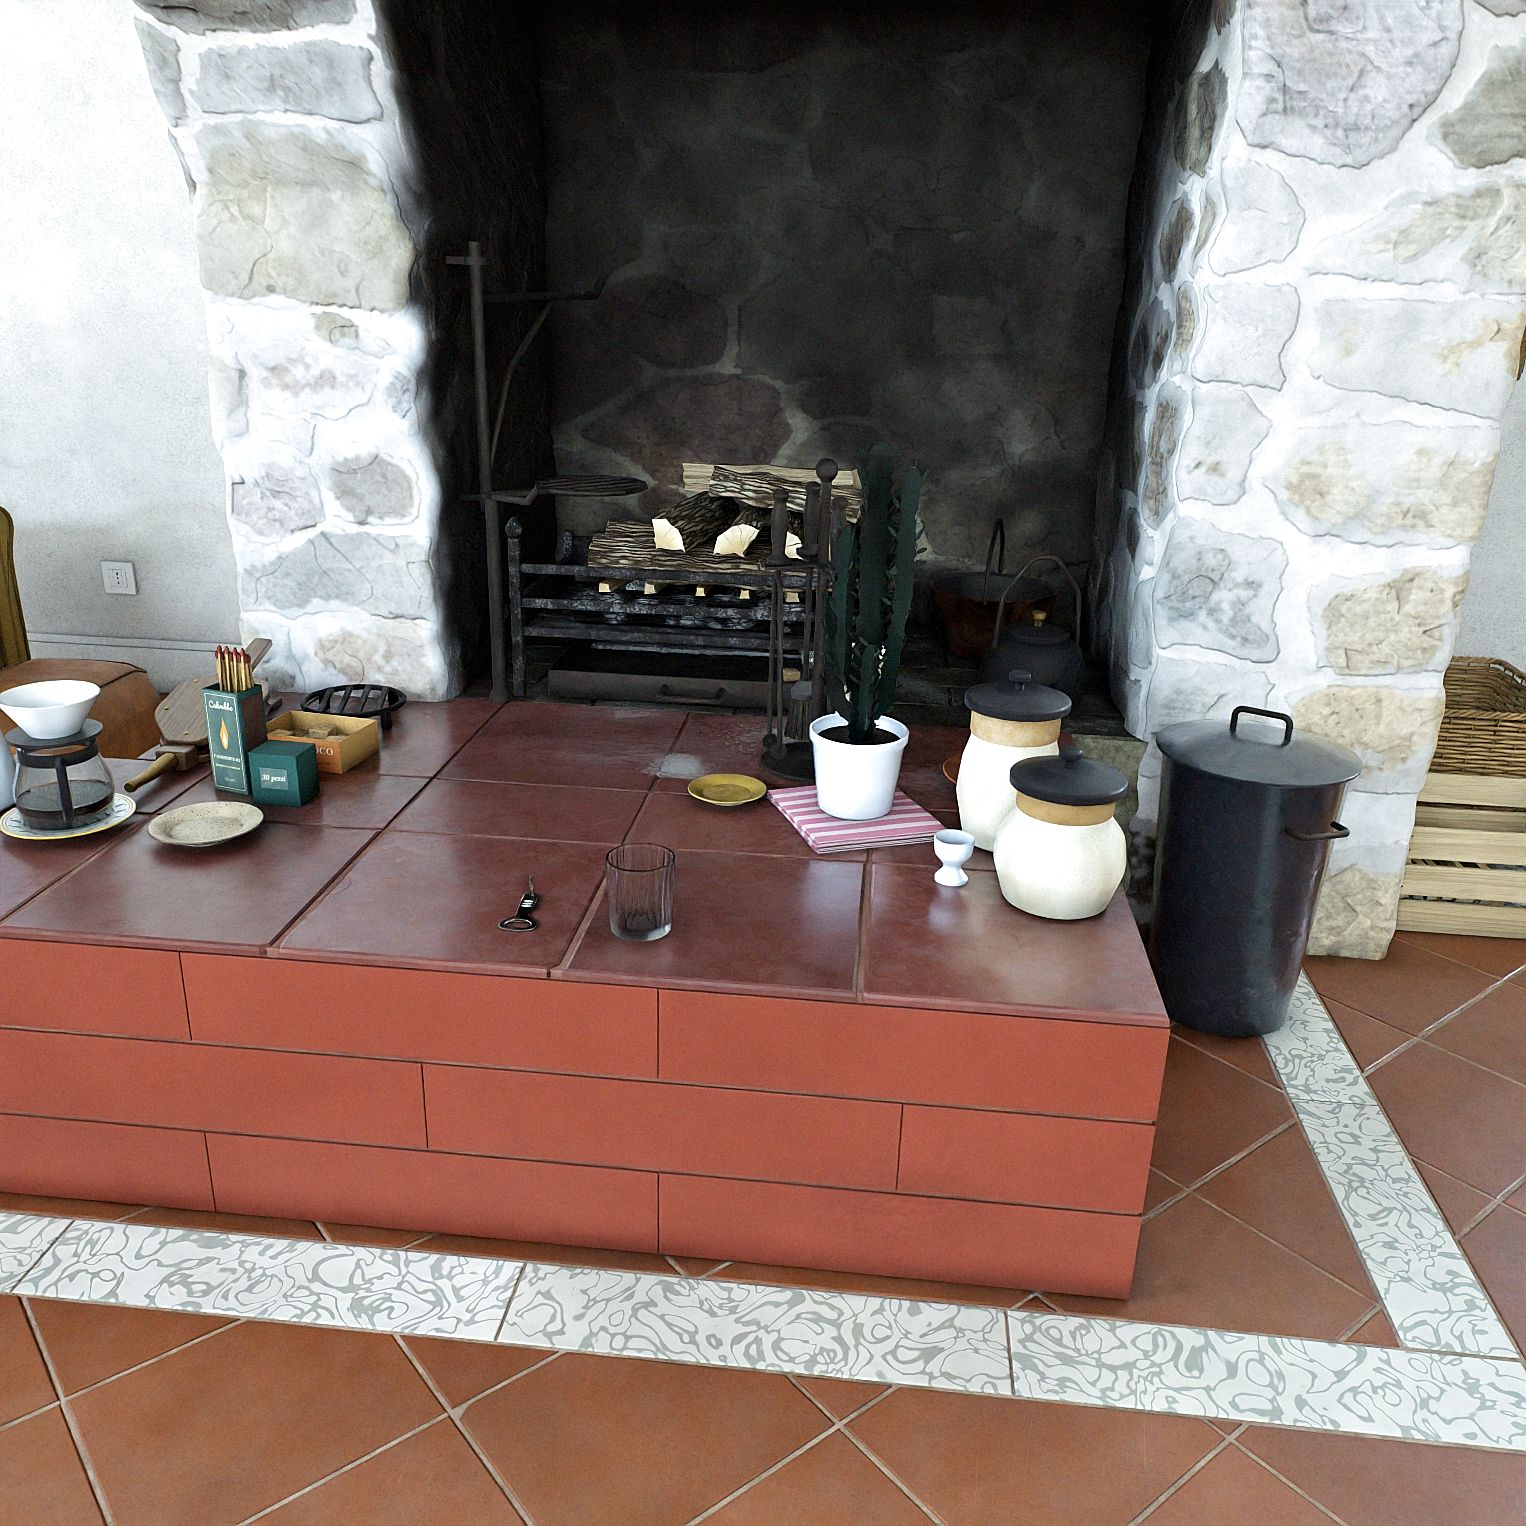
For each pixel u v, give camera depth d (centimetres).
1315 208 188.8
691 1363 140.0
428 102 202.2
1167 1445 131.5
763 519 232.3
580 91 259.1
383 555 221.0
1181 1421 134.3
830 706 181.0
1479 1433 134.1
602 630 228.3
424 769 198.4
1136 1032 138.0
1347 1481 128.3
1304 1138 179.5
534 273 266.4
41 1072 155.1
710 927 153.0
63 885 159.0
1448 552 203.7
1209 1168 172.8
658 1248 154.7
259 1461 127.2
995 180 258.1
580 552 261.5
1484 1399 138.2
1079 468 274.6
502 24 236.2
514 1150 151.8
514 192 246.2
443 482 221.4
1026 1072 141.0
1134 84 247.8
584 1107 148.7
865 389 274.6
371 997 146.7
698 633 230.9
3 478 335.6
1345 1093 189.7
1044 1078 141.0
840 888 163.6
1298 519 203.9
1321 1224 163.1
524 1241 156.5
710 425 280.0
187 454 328.2
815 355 272.9
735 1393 136.2
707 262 268.8
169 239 310.8
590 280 272.9
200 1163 157.3
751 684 228.4
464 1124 151.3
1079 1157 143.9
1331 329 194.2
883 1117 144.9
